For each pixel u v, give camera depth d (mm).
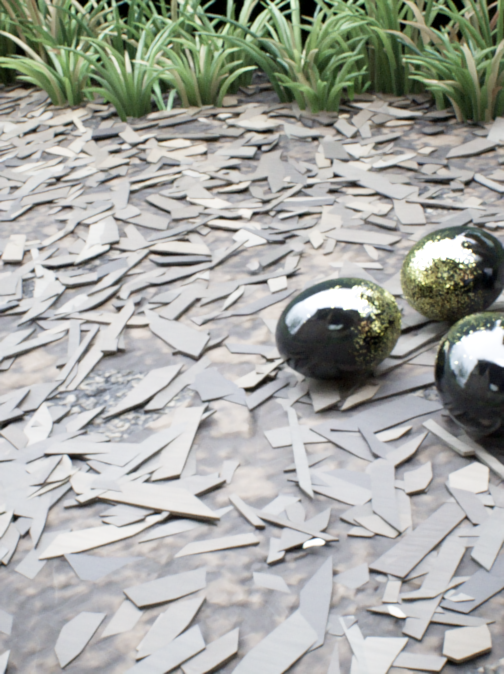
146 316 582
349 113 862
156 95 957
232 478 450
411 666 350
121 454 469
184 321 576
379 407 483
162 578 397
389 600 376
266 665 354
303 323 483
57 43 982
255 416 490
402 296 576
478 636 358
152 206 727
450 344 448
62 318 591
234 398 503
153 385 515
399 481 435
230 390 508
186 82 888
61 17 955
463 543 401
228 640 366
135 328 575
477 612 370
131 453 468
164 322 572
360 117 840
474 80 790
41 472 461
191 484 445
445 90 795
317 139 816
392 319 487
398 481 435
